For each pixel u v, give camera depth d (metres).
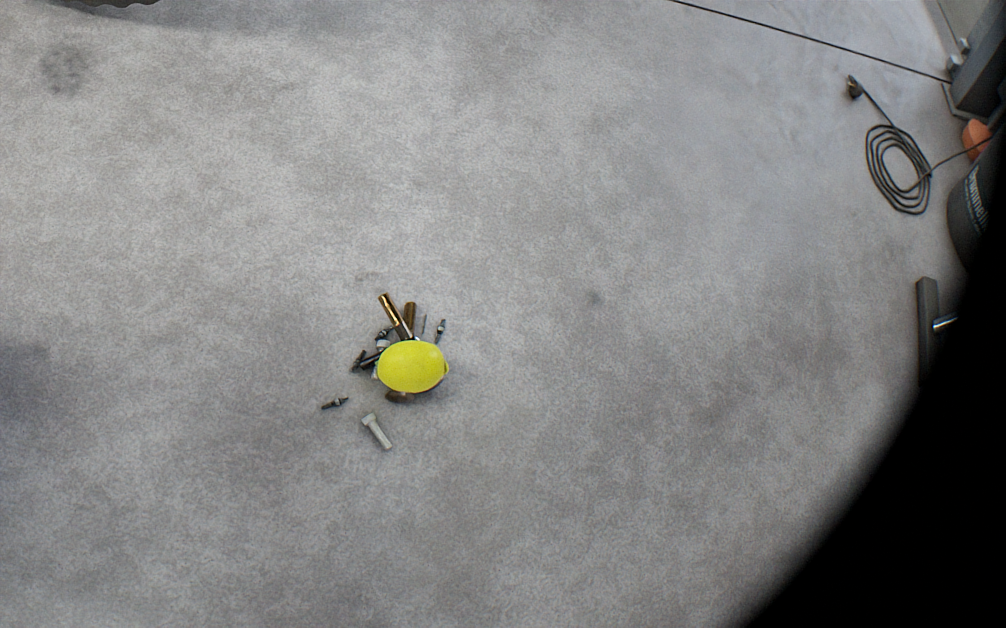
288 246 1.154
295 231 1.172
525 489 0.823
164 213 1.208
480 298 1.058
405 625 0.705
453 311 1.047
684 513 0.728
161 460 0.916
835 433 0.728
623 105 1.303
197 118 1.343
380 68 1.408
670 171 1.182
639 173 1.188
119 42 1.478
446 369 0.913
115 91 1.393
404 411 0.940
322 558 0.794
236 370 1.010
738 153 1.187
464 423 0.914
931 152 1.082
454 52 1.428
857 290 0.910
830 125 1.197
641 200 1.147
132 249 1.162
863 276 0.926
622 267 1.059
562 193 1.179
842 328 0.866
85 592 0.776
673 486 0.767
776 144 1.187
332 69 1.411
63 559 0.811
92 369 1.019
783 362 0.860
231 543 0.822
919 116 1.163
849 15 1.431
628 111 1.292
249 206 1.211
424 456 0.886
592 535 0.746
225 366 1.015
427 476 0.863
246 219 1.193
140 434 0.945
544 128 1.282
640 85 1.335
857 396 0.760
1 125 1.343
